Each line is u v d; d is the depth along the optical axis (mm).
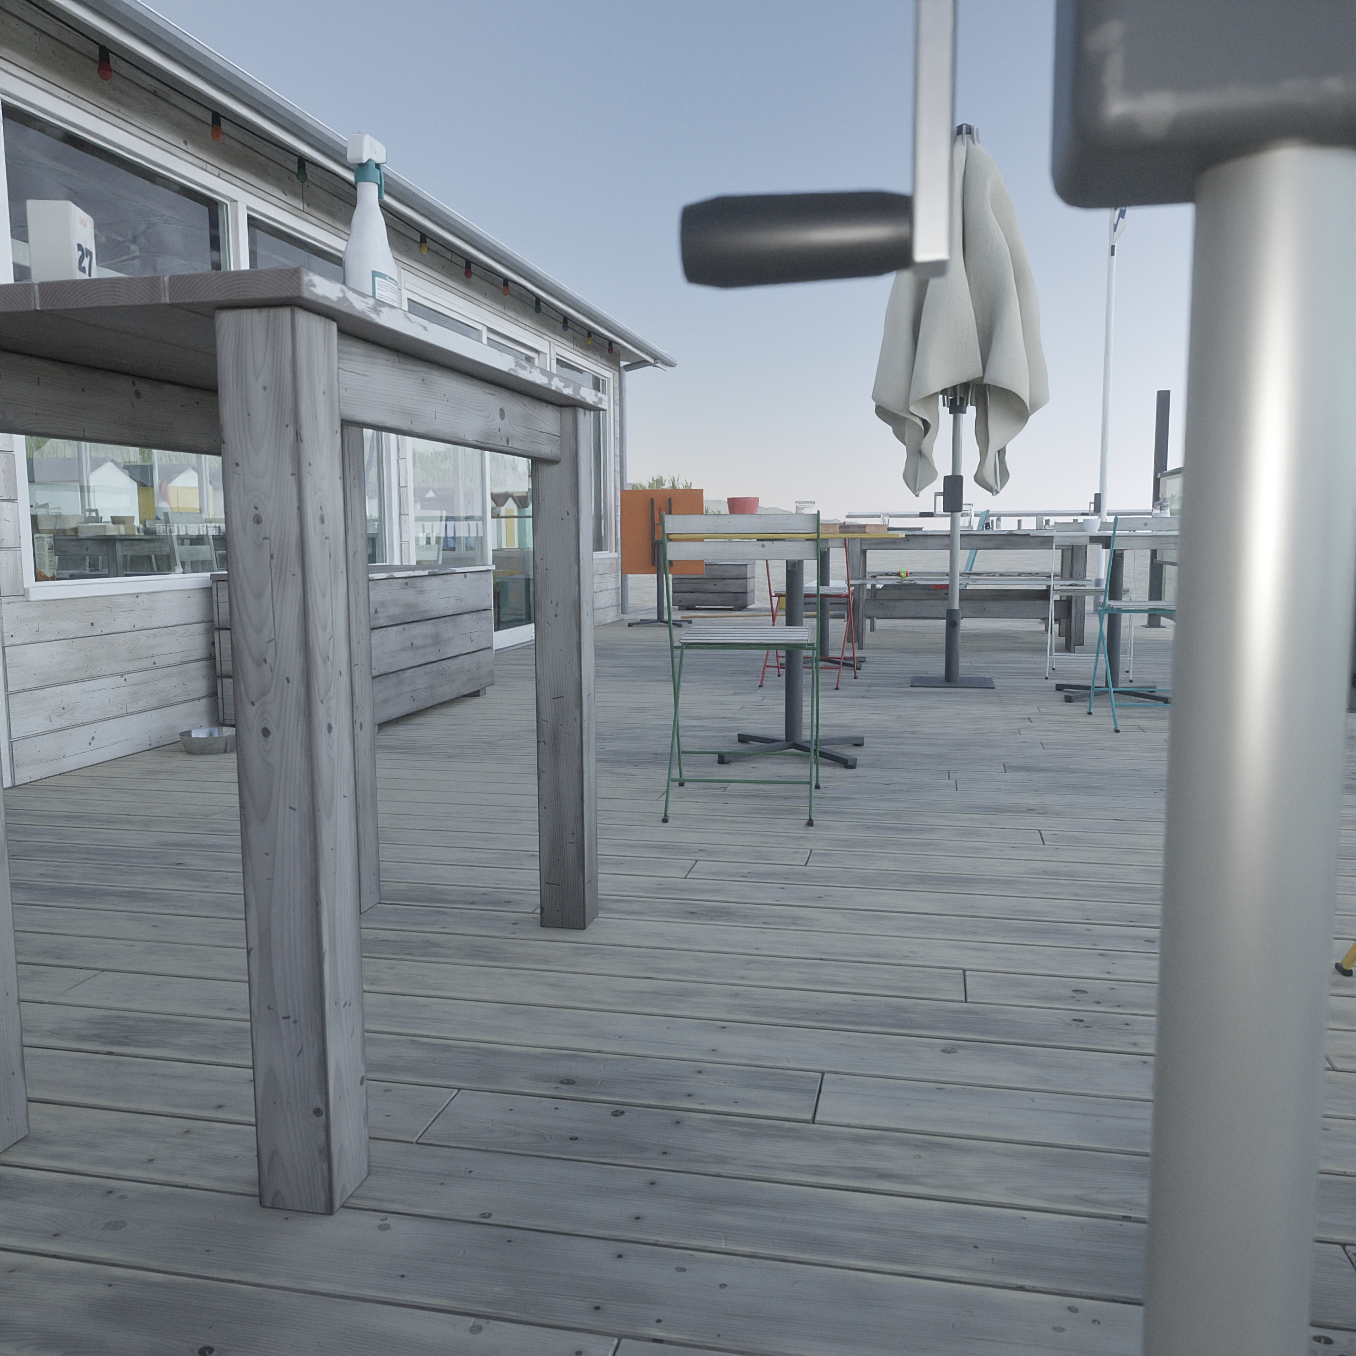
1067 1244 1234
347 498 2234
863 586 7520
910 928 2226
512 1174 1376
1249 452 327
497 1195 1332
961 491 5718
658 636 8657
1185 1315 362
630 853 2758
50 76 3623
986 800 3287
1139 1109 1521
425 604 4804
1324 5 294
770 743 3961
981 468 5906
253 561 1217
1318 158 313
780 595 5918
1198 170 332
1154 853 2735
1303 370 320
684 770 3740
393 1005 1873
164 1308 1139
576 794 2194
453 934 2213
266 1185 1304
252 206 4724
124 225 7743
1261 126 305
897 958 2067
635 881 2534
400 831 2975
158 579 4238
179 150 4243
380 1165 1397
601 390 9965
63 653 3726
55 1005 1880
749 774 3662
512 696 5463
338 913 1289
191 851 2796
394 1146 1440
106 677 3925
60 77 3665
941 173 344
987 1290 1160
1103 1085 1589
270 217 4873
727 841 2863
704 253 360
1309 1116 348
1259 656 331
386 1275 1189
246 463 1206
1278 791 333
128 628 4023
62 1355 1075
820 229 351
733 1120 1499
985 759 3882
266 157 4798
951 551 5782
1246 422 327
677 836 2913
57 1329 1110
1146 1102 1540
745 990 1926
